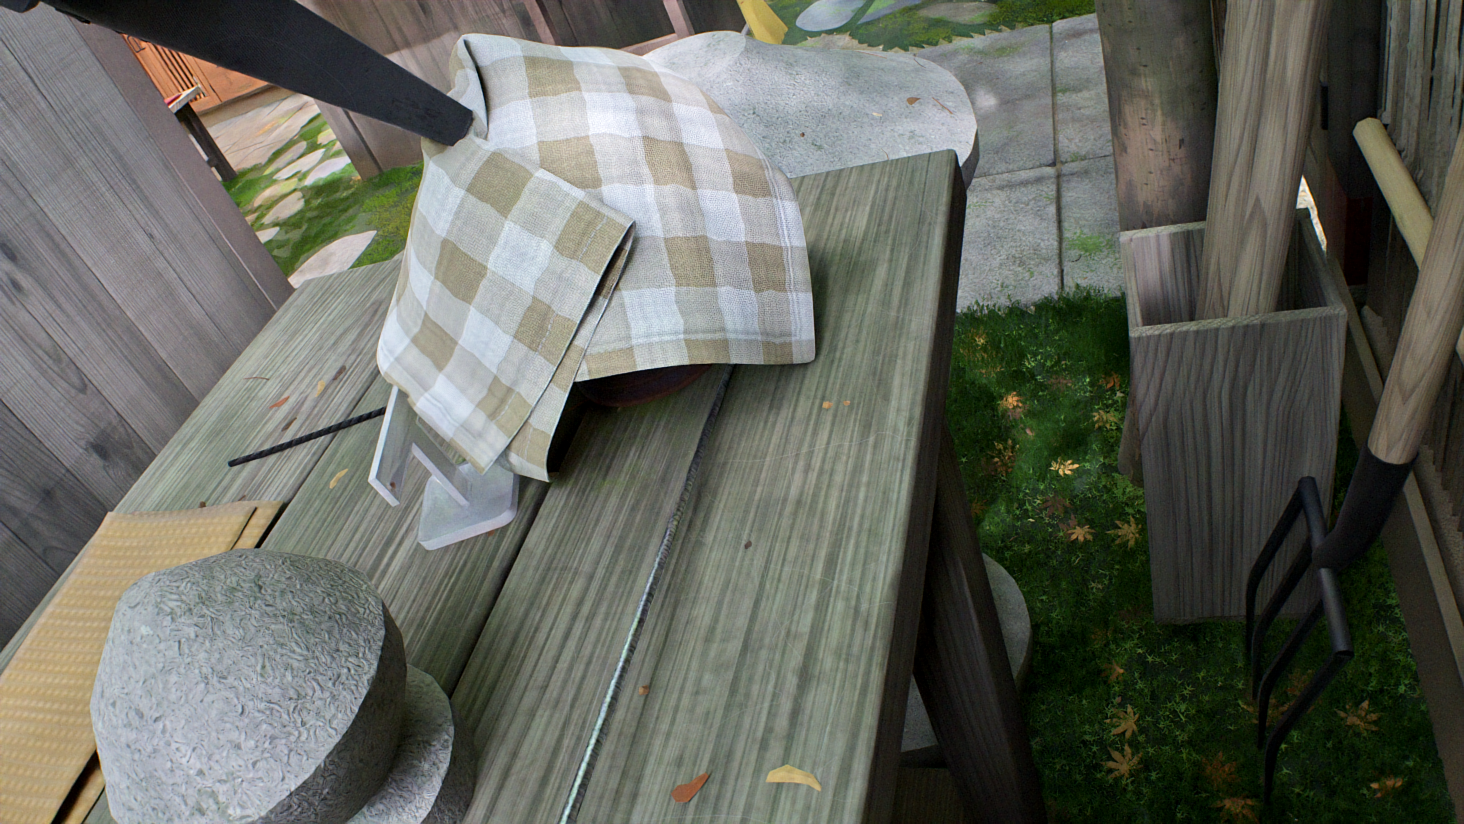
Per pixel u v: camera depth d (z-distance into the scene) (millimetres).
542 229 303
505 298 313
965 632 548
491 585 332
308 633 226
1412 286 999
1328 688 912
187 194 1640
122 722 209
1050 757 976
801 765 240
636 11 2640
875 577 276
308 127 4222
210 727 207
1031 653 1059
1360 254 1188
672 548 314
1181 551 954
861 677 253
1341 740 872
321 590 239
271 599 226
